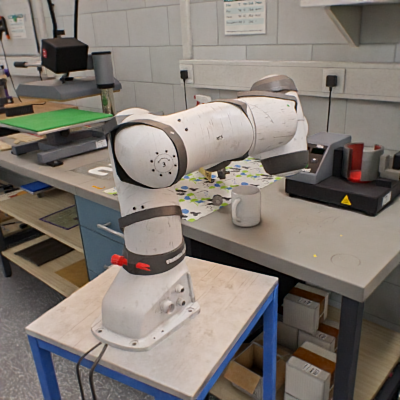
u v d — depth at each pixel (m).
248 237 1.142
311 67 1.597
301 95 1.720
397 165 1.299
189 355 0.745
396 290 1.717
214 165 1.272
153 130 0.657
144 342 0.768
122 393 1.729
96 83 2.118
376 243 1.079
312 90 1.624
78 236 1.978
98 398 1.711
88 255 1.733
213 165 1.273
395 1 1.260
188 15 1.955
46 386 0.883
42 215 2.228
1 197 3.174
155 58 2.204
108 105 2.155
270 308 0.970
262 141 0.793
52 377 0.888
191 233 1.230
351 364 1.034
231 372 1.436
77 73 2.712
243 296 0.899
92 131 2.250
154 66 2.228
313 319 1.535
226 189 1.481
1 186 3.591
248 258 1.108
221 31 1.878
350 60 1.546
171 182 0.687
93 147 2.014
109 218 1.530
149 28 2.164
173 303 0.793
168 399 0.697
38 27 2.841
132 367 0.724
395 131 1.520
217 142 0.751
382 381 1.493
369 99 1.493
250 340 1.747
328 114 1.589
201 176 1.622
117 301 0.784
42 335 0.815
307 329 1.566
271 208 1.314
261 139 0.789
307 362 1.278
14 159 1.974
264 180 1.548
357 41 1.489
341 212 1.263
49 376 0.880
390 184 1.248
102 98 2.146
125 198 0.788
